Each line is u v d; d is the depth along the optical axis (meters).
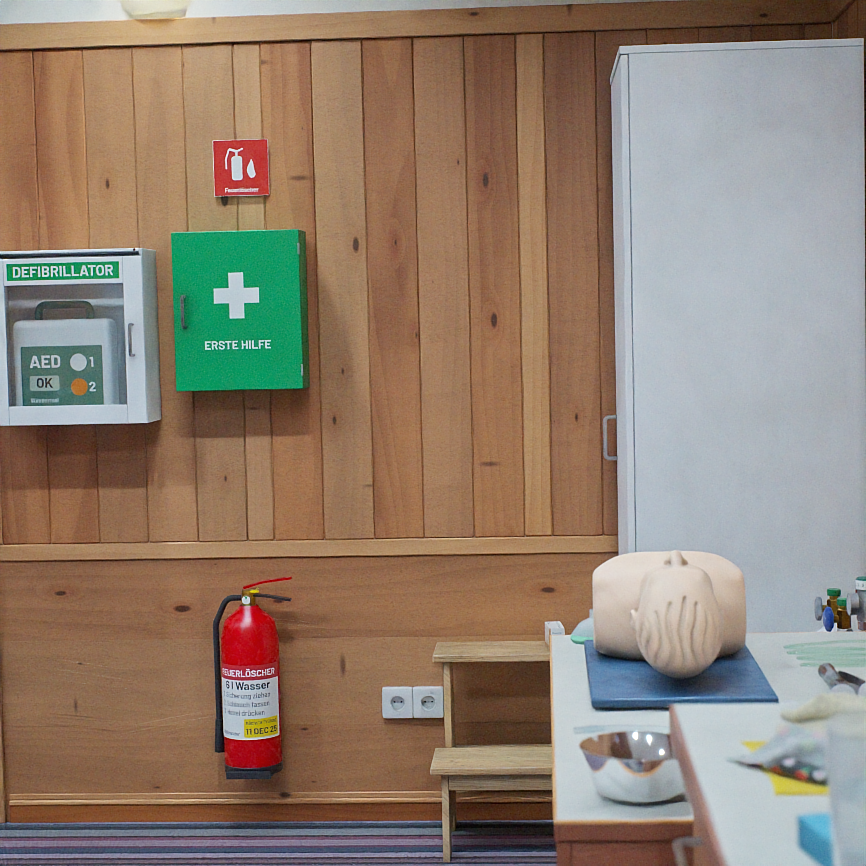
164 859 4.537
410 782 4.837
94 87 4.755
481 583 4.786
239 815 4.861
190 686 4.856
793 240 4.089
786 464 4.127
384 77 4.706
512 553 4.769
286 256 4.611
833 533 4.131
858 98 4.057
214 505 4.816
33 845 4.686
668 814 2.248
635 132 4.094
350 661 4.824
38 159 4.779
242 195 4.741
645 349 4.128
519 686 4.800
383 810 4.835
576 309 4.718
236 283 4.624
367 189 4.730
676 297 4.115
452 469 4.769
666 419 4.137
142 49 4.740
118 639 4.859
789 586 4.147
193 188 4.758
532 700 4.800
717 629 2.865
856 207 4.075
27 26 4.747
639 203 4.105
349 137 4.723
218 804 4.863
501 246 4.718
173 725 4.867
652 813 2.254
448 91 4.698
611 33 4.661
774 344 4.109
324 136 4.727
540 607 4.781
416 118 4.708
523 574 4.777
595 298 4.713
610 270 4.705
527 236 4.712
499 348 4.738
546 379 4.736
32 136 4.775
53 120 4.769
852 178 4.071
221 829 4.794
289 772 4.856
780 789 1.760
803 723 2.008
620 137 4.164
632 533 4.163
